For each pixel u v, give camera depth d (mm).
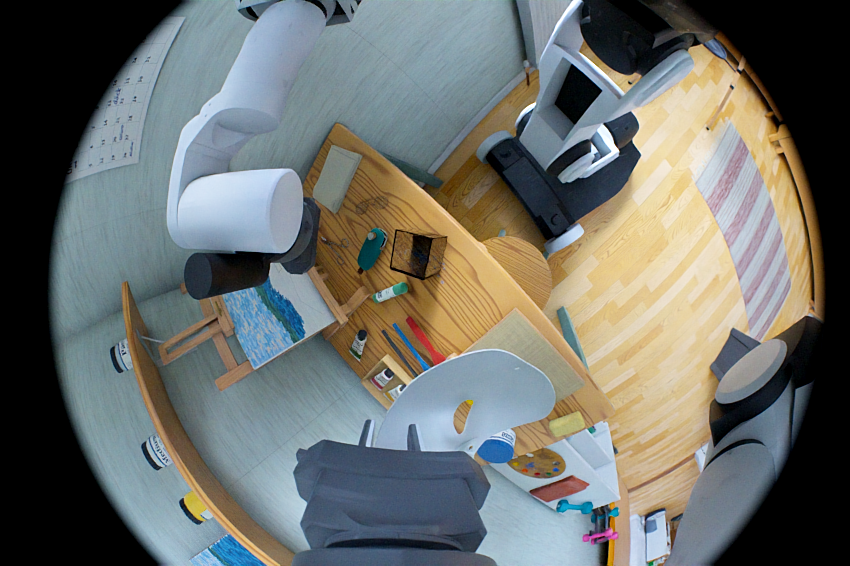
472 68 565
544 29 369
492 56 536
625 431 1021
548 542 527
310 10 54
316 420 513
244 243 115
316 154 528
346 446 106
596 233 885
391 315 555
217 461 242
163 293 330
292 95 309
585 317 1012
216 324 345
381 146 702
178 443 143
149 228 203
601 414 396
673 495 784
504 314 438
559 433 423
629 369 951
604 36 84
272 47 62
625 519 684
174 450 114
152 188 161
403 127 685
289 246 150
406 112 622
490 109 884
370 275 547
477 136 974
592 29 87
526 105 816
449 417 199
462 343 495
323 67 294
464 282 454
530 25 347
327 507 59
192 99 120
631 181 724
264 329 397
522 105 824
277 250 131
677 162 547
